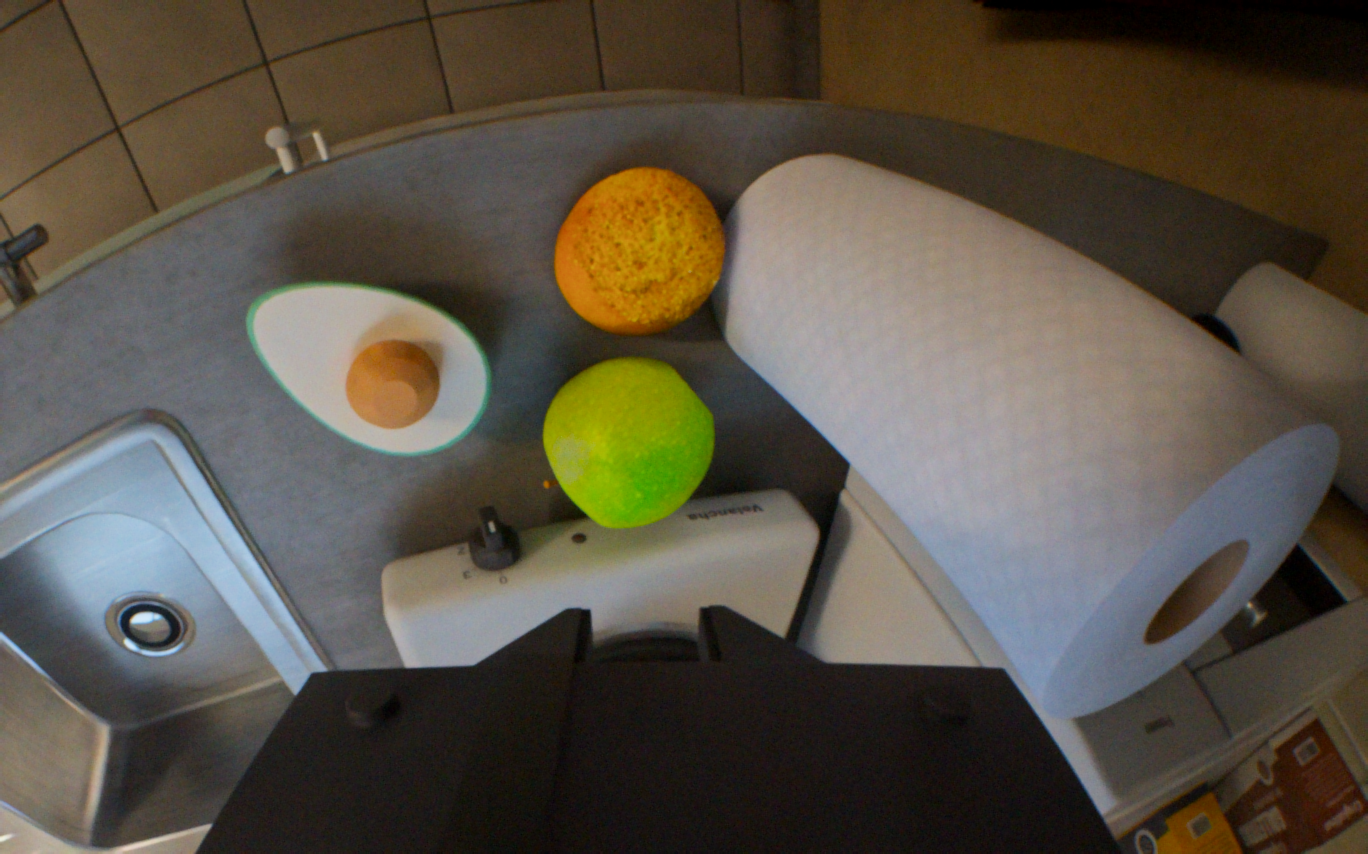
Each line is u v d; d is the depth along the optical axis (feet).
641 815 0.170
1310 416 0.167
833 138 0.533
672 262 0.624
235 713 2.035
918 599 0.938
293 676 1.341
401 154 0.544
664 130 0.542
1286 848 0.714
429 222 0.630
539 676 0.220
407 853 0.172
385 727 0.219
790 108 0.501
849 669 0.207
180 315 0.659
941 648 0.909
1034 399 0.338
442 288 0.715
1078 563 0.335
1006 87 0.975
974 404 0.393
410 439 0.822
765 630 0.352
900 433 0.496
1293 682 0.547
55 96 1.449
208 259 0.604
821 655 1.380
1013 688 0.185
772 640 0.341
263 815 0.193
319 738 0.220
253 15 1.439
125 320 0.638
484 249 0.675
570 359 0.840
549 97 2.069
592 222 0.599
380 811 0.186
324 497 0.980
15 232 1.966
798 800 0.164
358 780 0.199
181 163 2.008
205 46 1.510
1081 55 0.658
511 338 0.798
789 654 0.326
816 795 0.165
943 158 0.529
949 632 0.877
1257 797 0.806
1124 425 0.273
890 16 1.153
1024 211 0.575
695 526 0.999
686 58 1.869
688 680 0.215
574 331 0.800
